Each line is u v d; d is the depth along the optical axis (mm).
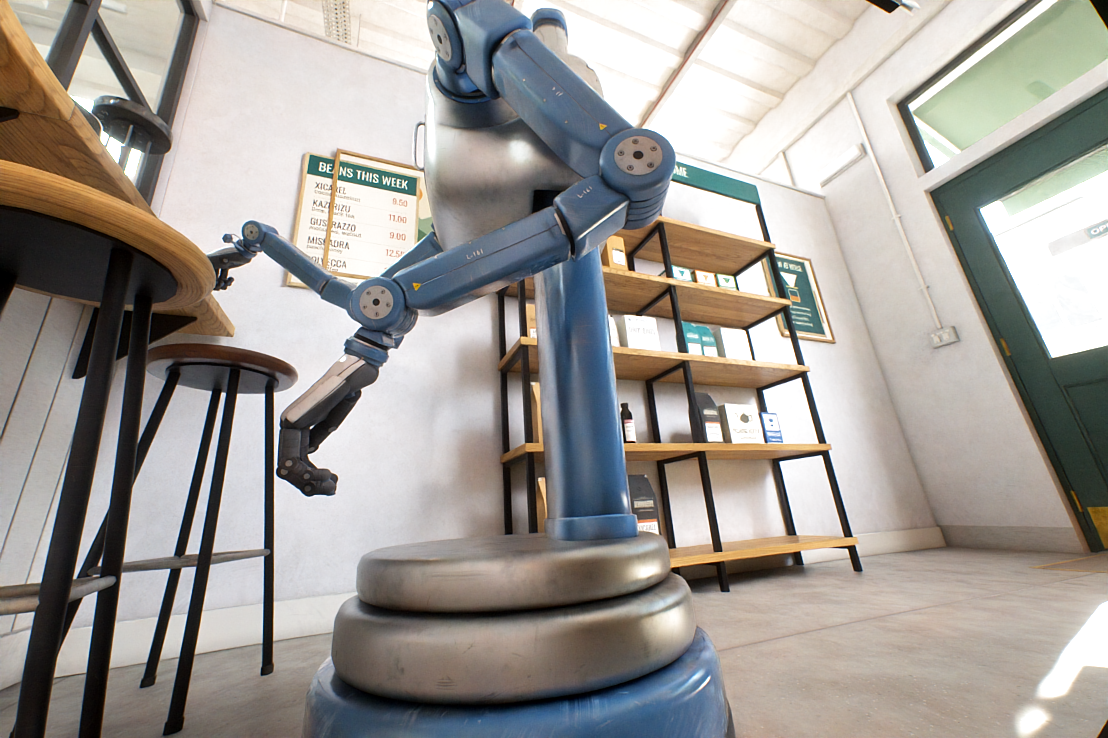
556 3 3000
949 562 1986
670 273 2003
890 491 2551
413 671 454
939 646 932
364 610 553
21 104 670
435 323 1823
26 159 765
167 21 3028
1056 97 2265
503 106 857
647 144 609
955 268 2595
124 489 632
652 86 3634
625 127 633
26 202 501
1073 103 2222
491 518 1648
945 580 1598
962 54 2747
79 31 1189
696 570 1902
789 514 2164
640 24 3182
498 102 859
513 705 440
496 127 814
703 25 3185
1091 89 2144
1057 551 2163
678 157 2849
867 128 3125
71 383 1191
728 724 538
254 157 1764
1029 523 2255
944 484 2578
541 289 839
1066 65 2805
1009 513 2323
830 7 3171
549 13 1010
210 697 893
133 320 678
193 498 1087
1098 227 2137
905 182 2872
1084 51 2714
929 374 2676
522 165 787
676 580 635
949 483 2557
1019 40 2780
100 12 2964
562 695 440
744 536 2057
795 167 3649
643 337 1859
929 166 2856
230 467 1395
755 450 1841
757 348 2525
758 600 1415
